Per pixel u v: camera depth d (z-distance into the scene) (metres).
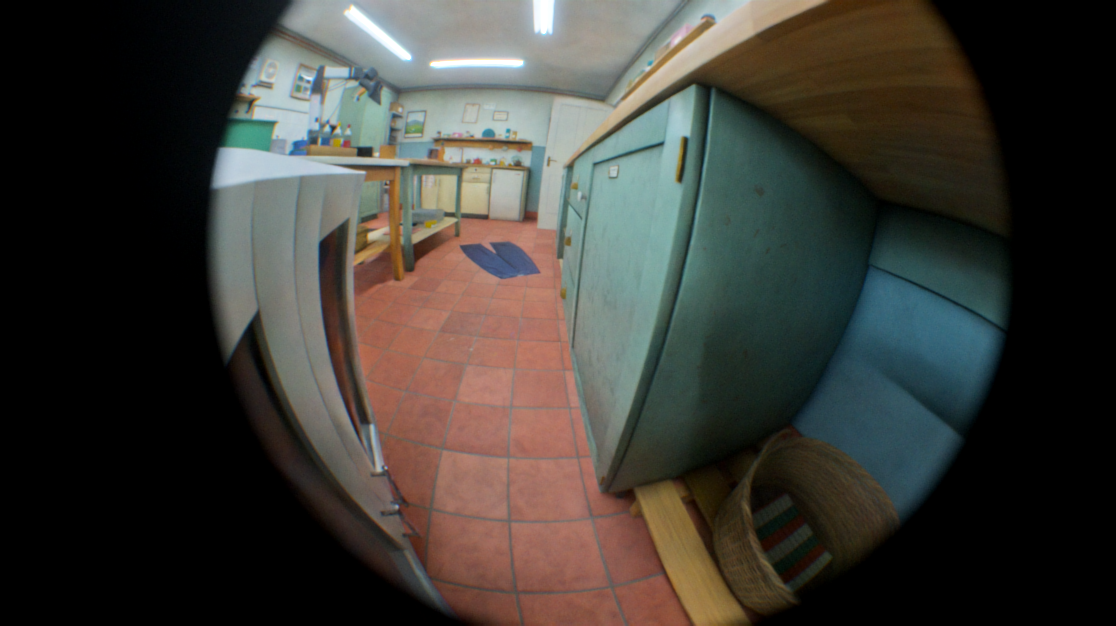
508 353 0.954
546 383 0.833
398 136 3.216
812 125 0.194
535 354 0.991
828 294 0.346
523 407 0.694
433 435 0.460
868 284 0.404
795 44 0.089
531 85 3.685
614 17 1.678
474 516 0.274
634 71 2.483
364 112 1.810
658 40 1.806
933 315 0.199
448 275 1.553
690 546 0.217
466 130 3.658
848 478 0.185
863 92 0.093
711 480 0.389
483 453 0.472
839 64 0.083
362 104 1.758
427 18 1.294
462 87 3.380
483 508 0.305
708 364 0.290
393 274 1.331
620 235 0.412
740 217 0.237
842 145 0.203
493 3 1.350
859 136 0.158
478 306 1.264
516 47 2.294
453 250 2.074
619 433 0.306
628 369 0.303
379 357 0.646
